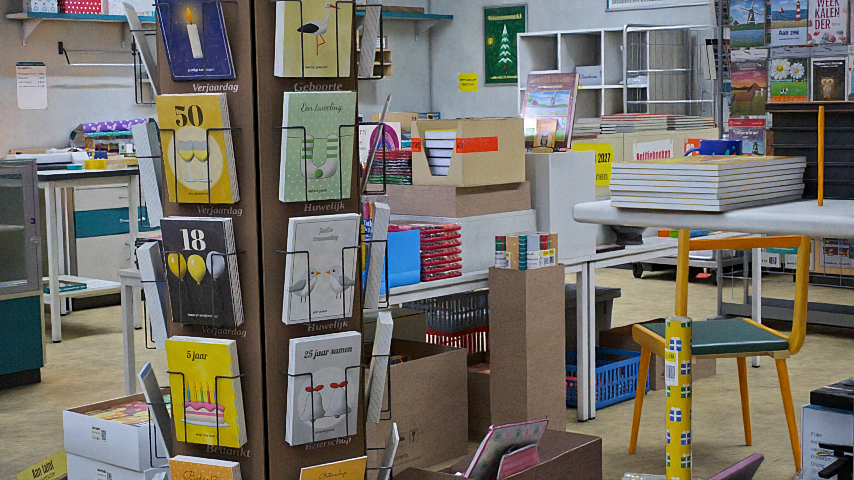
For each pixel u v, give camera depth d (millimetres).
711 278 8527
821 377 5727
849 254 6474
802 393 5429
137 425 2576
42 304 5887
